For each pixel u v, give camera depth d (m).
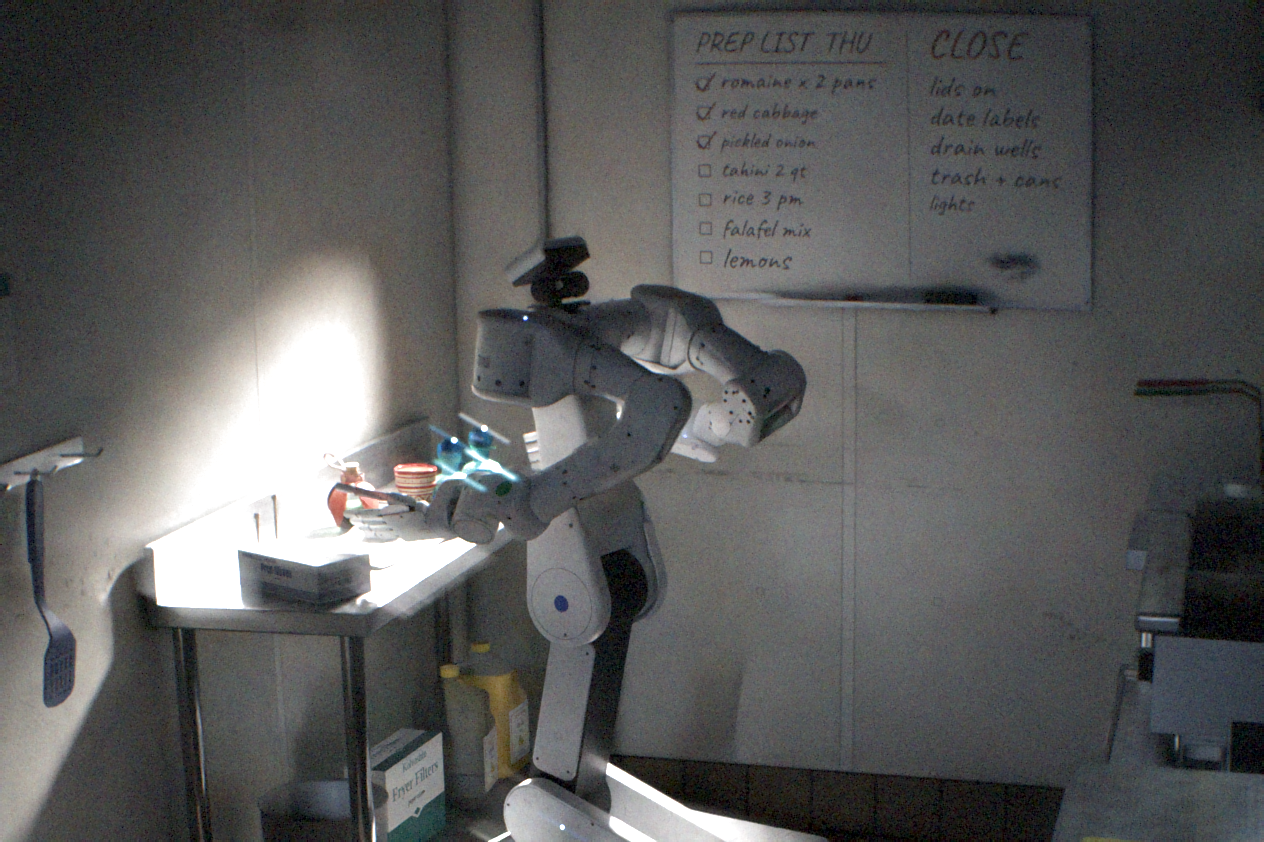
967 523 4.692
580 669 3.750
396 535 3.613
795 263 4.594
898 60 4.375
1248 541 3.656
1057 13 4.252
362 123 4.239
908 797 4.939
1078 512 4.611
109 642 3.461
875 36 4.371
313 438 4.168
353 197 4.236
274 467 4.009
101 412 3.361
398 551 3.839
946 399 4.611
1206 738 3.107
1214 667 3.170
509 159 4.702
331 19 4.036
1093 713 4.754
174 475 3.625
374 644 4.565
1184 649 3.175
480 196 4.751
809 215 4.548
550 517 3.437
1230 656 3.157
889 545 4.760
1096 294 4.438
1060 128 4.327
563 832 3.828
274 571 3.574
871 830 4.993
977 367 4.568
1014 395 4.565
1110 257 4.401
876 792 4.958
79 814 3.411
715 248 4.632
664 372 3.740
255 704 4.022
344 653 3.498
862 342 4.622
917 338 4.584
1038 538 4.657
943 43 4.335
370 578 3.580
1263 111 3.550
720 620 4.934
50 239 3.147
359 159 4.245
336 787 3.977
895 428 4.666
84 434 3.316
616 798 3.936
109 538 3.428
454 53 4.650
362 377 4.374
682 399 3.320
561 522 3.612
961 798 4.903
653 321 3.720
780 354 3.620
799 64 4.438
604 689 3.793
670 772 5.088
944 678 4.827
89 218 3.252
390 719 4.689
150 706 3.618
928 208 4.469
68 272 3.211
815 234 4.559
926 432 4.649
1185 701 3.201
